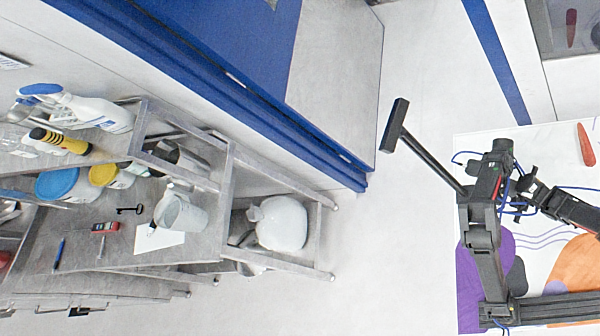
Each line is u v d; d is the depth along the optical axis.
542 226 1.526
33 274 1.635
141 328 2.401
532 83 1.671
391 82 2.863
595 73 1.646
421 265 2.410
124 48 1.234
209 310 2.409
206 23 1.453
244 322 2.366
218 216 1.654
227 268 2.291
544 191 1.303
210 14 1.475
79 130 1.392
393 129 1.055
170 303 2.444
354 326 2.313
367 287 2.389
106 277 1.981
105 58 1.269
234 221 2.393
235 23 1.601
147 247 1.628
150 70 1.350
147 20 1.271
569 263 1.471
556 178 1.584
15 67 1.242
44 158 1.362
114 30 1.163
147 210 1.694
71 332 2.432
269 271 2.469
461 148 1.660
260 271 2.261
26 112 1.353
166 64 1.330
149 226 1.632
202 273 2.296
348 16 2.525
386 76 2.884
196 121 1.682
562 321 1.366
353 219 2.544
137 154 1.345
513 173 1.606
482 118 2.704
